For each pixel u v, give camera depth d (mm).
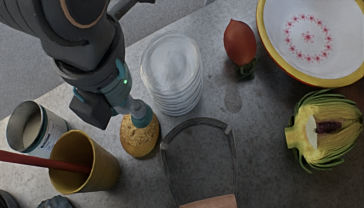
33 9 106
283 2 396
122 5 206
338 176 301
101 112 213
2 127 428
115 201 343
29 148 314
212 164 339
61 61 186
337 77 309
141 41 442
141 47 437
